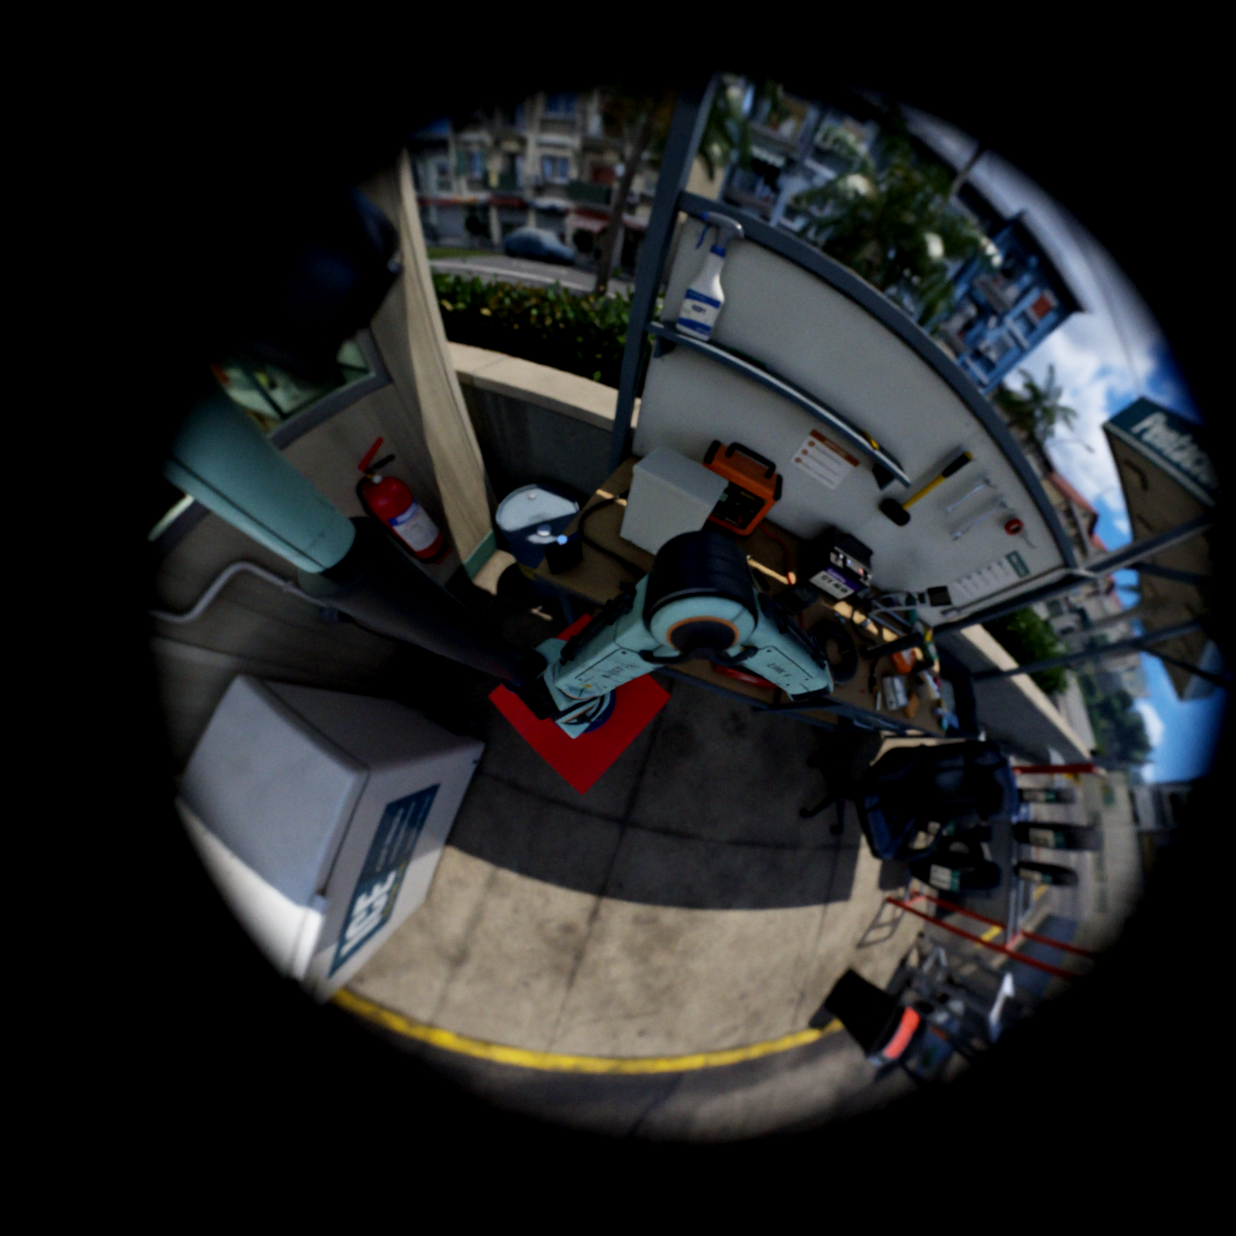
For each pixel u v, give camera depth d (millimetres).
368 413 435
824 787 1519
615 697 578
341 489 458
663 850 1091
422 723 781
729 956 885
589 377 1085
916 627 1065
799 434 678
